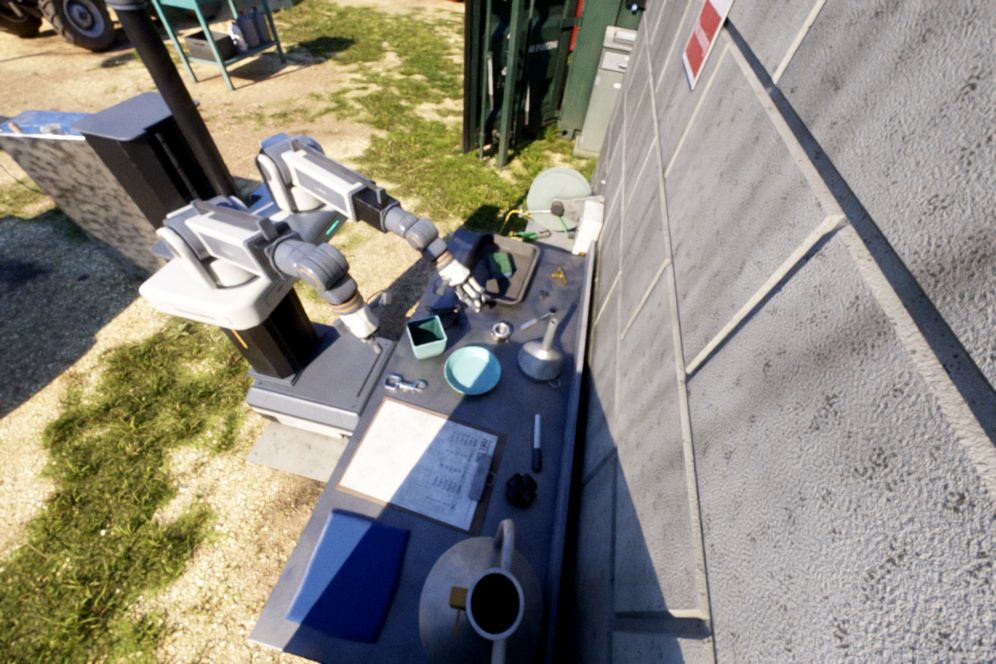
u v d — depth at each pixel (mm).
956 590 145
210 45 3517
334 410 1502
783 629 216
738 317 344
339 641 631
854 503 193
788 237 296
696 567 315
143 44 711
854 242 236
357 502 766
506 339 1063
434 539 737
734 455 298
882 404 190
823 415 224
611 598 481
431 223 914
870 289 213
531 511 785
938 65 204
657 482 424
